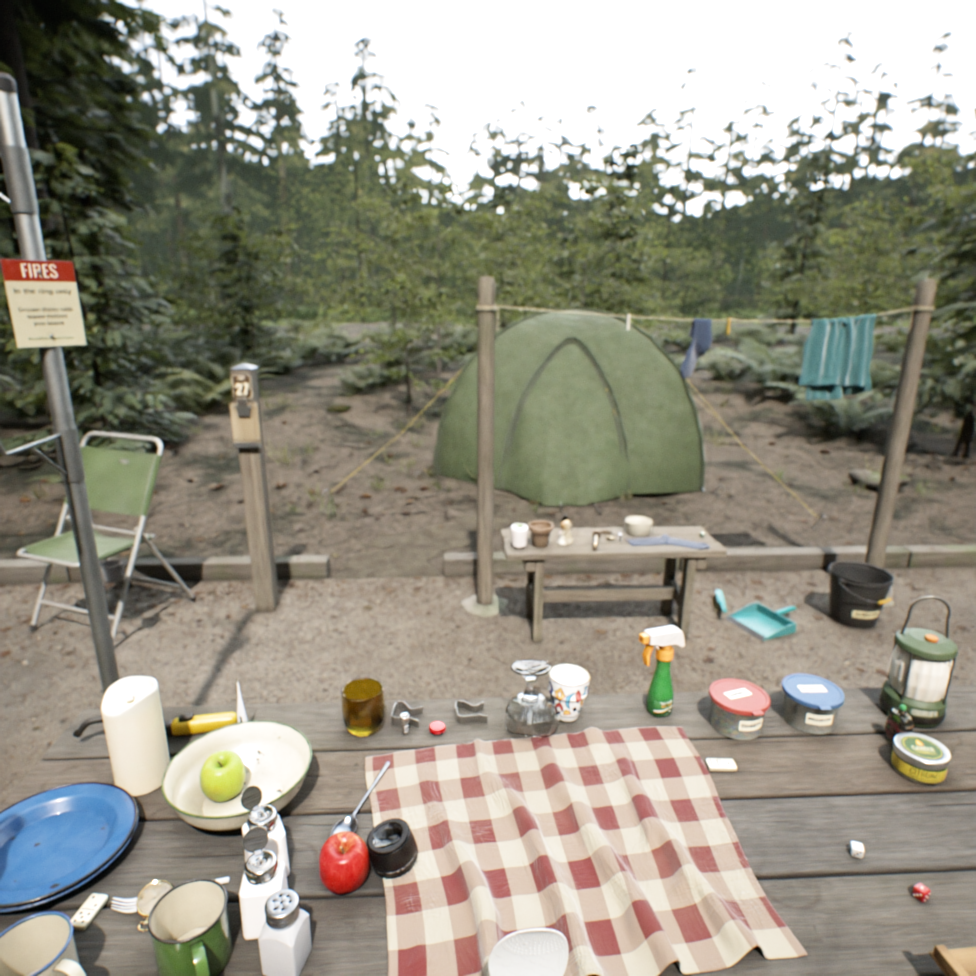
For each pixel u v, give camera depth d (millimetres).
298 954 792
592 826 1002
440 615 3309
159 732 1091
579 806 1042
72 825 1011
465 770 1144
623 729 1254
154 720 1077
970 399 5843
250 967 809
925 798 1086
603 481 4971
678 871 930
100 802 1041
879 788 1108
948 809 1063
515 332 5704
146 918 863
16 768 2231
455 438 5447
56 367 1633
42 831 999
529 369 5499
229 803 1065
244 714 1208
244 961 816
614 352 5482
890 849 985
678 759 1174
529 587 3166
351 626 3196
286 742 1149
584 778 1127
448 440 5475
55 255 5488
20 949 785
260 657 2919
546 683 2732
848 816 1048
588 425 5172
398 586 3637
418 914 878
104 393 5558
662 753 1189
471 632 3143
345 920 870
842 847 989
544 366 5510
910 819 1042
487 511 3232
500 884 923
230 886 919
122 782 1077
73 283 1622
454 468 5460
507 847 985
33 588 3592
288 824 1027
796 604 3432
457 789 1100
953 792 1100
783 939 845
